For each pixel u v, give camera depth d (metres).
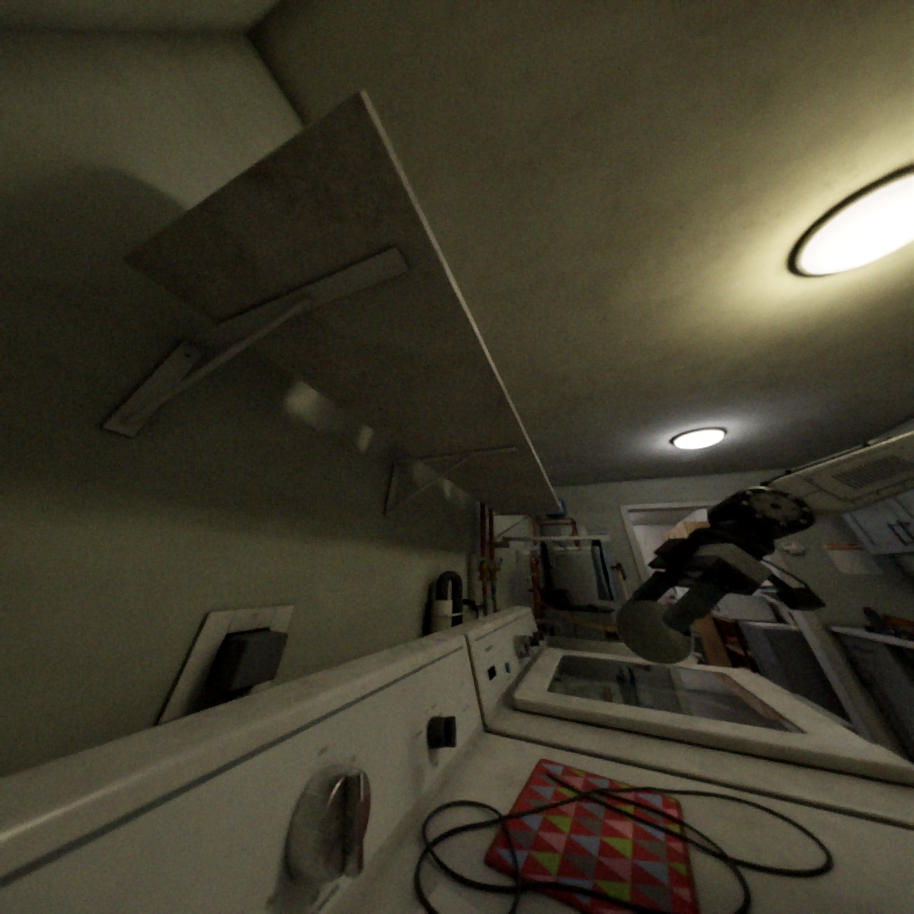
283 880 0.191
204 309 0.327
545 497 1.047
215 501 0.364
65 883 0.130
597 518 2.987
